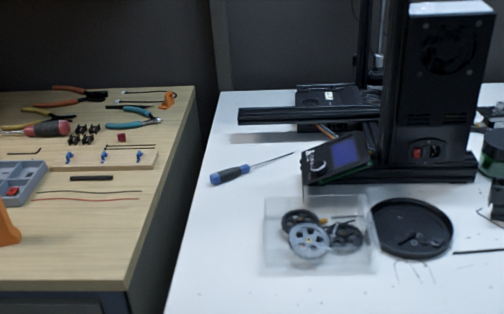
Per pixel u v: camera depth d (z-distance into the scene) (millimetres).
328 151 816
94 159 945
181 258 722
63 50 1215
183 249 737
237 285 671
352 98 996
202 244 744
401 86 738
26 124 1086
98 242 762
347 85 1081
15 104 1206
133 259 739
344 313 621
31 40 1206
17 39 1206
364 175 831
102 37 1191
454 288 644
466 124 756
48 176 927
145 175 910
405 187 832
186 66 1220
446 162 811
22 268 724
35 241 773
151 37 1184
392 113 771
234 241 745
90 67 1236
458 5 701
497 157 809
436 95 732
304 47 1176
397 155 806
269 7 1129
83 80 1257
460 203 788
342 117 942
